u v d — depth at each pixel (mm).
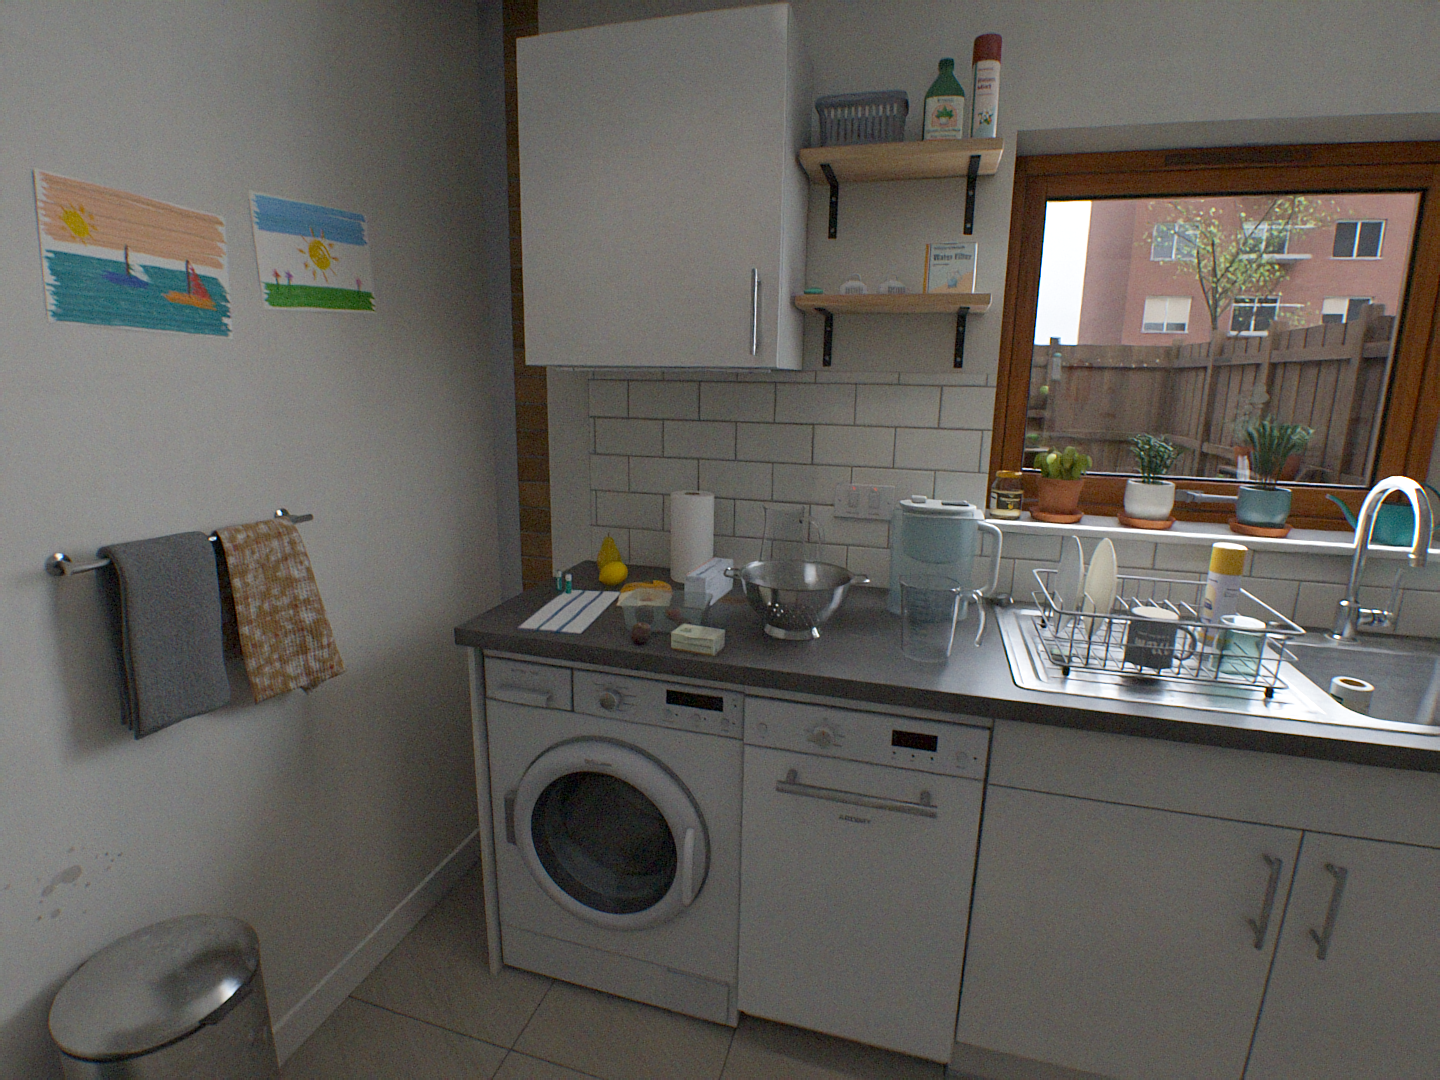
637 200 1517
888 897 1358
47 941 1038
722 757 1444
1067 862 1258
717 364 1537
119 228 1071
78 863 1077
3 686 970
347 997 1642
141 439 1132
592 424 1980
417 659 1831
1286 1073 1216
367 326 1583
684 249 1509
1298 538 1567
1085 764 1216
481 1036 1553
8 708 977
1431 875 1091
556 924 1658
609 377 1938
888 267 1691
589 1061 1501
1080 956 1284
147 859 1183
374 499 1645
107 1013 963
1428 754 1028
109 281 1063
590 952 1647
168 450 1176
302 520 1380
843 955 1411
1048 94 1527
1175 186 1659
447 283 1834
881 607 1673
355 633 1617
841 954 1412
